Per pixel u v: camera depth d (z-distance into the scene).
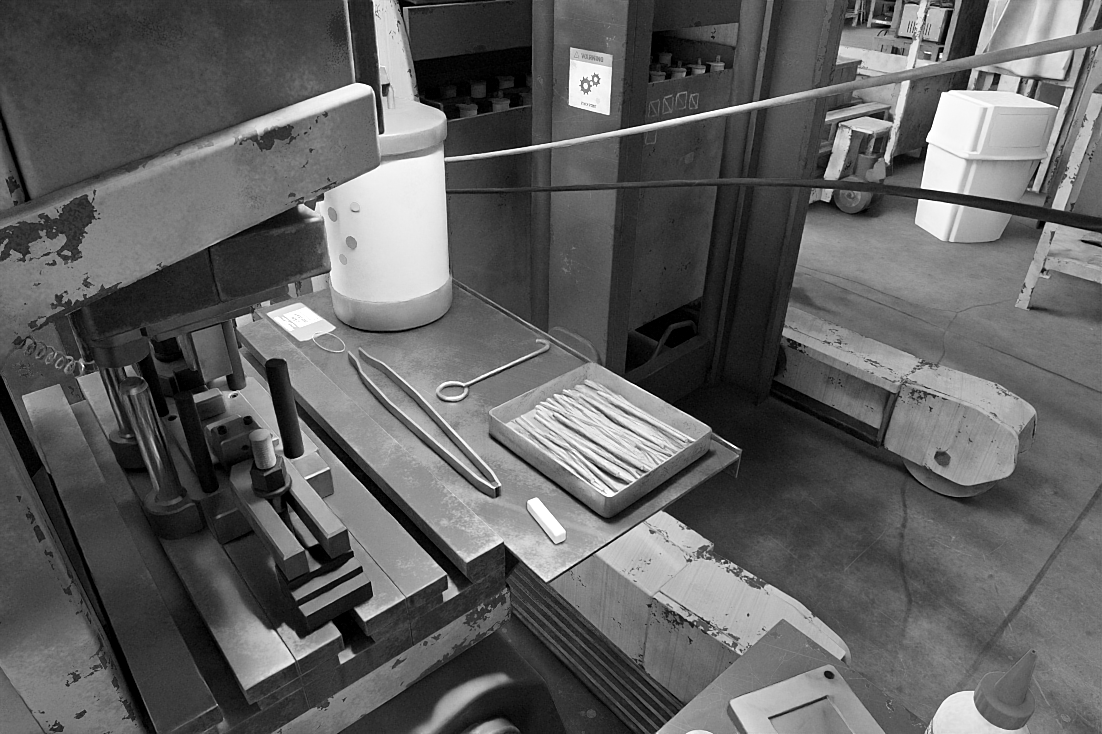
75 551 0.597
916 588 1.542
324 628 0.528
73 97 0.339
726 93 1.755
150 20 0.347
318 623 0.528
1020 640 1.426
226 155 0.378
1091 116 2.312
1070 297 2.788
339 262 0.884
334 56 0.416
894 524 1.708
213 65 0.375
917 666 1.376
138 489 0.648
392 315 0.903
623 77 1.097
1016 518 1.728
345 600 0.537
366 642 0.554
